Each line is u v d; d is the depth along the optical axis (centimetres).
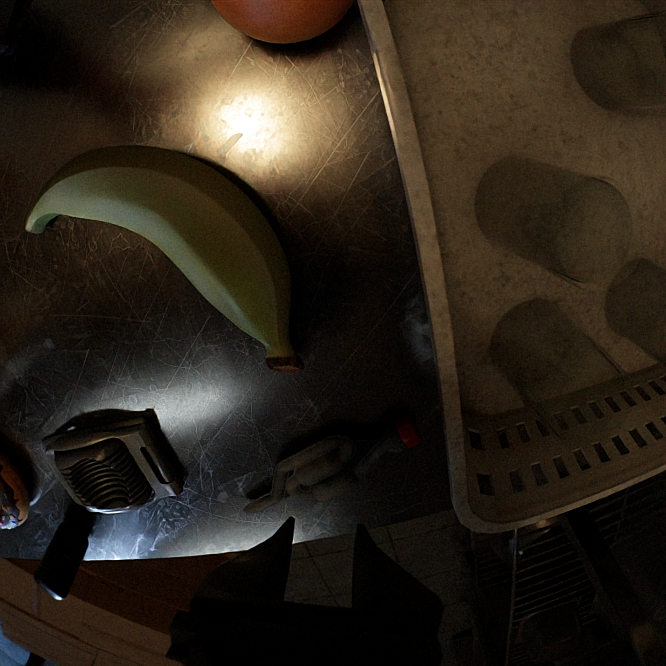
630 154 25.0
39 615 100.1
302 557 153.0
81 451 30.3
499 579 145.9
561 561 115.9
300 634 10.4
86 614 95.4
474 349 30.6
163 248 23.4
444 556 157.1
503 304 29.3
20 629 105.6
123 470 31.3
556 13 21.0
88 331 29.1
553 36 21.8
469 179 25.9
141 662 108.5
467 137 24.8
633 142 24.6
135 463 32.8
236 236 22.5
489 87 23.5
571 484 25.8
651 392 29.8
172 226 21.9
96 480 32.5
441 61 22.8
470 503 24.4
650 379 31.0
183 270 23.9
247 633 10.7
